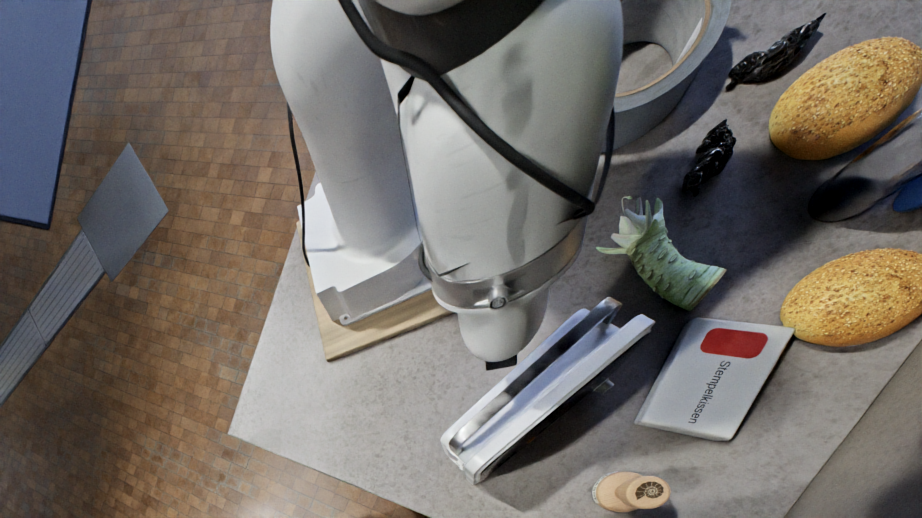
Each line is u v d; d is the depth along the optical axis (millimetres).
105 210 1778
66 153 1859
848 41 293
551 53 124
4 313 2175
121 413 1845
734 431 325
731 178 325
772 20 308
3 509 2342
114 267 1784
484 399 336
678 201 341
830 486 306
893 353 296
